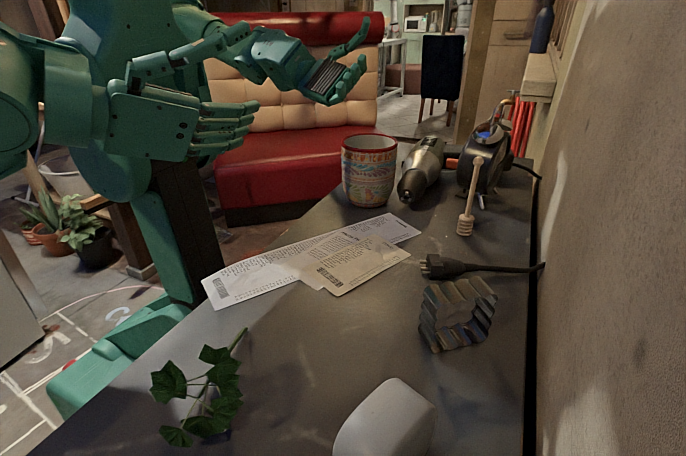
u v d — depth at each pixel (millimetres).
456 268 407
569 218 355
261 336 346
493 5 2667
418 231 505
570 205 364
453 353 326
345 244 480
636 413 146
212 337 345
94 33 525
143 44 566
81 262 2028
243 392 294
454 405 283
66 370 959
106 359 988
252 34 785
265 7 3346
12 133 307
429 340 322
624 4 332
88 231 1843
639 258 176
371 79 2566
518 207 568
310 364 317
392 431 202
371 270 431
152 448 257
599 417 180
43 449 257
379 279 418
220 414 236
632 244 188
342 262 444
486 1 2673
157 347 335
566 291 301
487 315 325
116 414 279
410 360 320
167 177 680
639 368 152
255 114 2487
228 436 264
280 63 683
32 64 331
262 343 338
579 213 319
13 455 1137
